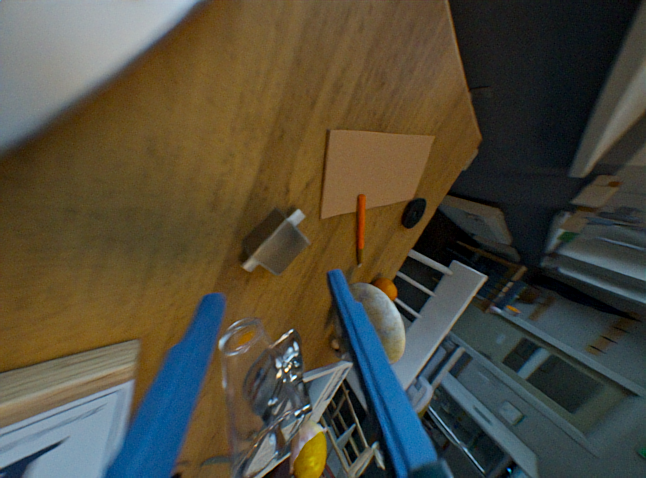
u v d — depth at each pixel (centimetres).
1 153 10.4
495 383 380.8
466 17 38.0
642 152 56.0
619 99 38.5
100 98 11.4
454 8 37.5
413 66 22.2
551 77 41.9
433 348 57.0
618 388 313.6
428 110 26.8
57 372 14.9
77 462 13.2
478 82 48.6
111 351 16.6
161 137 13.1
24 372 14.6
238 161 16.1
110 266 14.7
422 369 66.7
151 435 7.7
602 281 287.6
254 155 16.6
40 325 14.3
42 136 11.0
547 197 89.8
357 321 10.8
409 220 35.8
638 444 298.9
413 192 33.4
